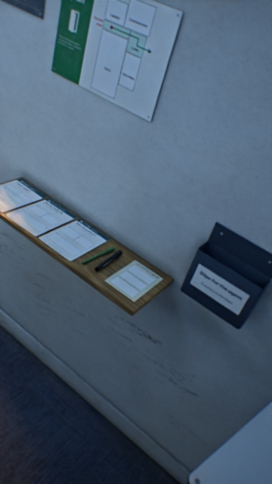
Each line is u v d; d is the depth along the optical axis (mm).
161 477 1737
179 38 1093
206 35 1050
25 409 1819
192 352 1455
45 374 1987
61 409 1864
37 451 1688
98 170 1413
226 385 1417
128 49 1186
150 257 1414
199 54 1077
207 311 1353
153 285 1327
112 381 1783
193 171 1205
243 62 1021
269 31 964
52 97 1419
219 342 1369
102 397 1856
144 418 1744
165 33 1106
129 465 1742
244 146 1092
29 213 1460
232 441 978
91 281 1267
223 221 1205
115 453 1768
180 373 1526
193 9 1046
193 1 1040
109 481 1669
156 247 1384
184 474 1701
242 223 1172
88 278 1273
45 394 1902
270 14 951
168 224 1322
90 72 1289
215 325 1354
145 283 1324
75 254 1345
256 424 1034
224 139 1117
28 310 1971
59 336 1897
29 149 1576
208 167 1173
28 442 1707
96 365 1810
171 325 1468
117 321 1628
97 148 1382
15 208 1468
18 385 1902
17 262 1884
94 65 1271
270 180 1084
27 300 1946
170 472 1751
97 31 1224
